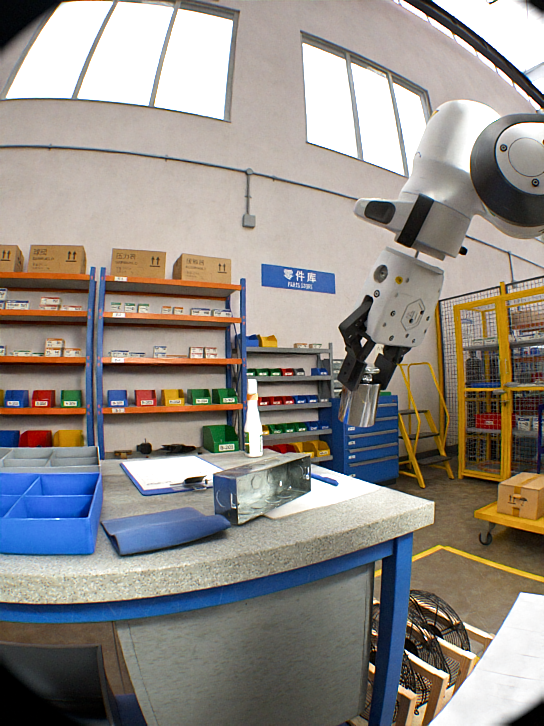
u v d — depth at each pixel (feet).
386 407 12.389
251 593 1.505
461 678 2.425
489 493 10.267
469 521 8.311
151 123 10.741
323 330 13.296
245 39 12.700
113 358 8.527
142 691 1.304
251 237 12.233
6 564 1.022
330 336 13.418
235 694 1.526
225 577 1.353
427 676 2.378
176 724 1.338
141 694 1.297
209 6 12.131
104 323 9.688
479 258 18.469
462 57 21.823
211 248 11.543
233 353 11.456
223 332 11.550
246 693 1.555
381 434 12.209
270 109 12.990
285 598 1.725
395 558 1.888
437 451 15.676
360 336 1.459
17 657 2.016
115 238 10.119
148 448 9.451
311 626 1.781
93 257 9.788
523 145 0.760
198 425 10.953
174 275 10.365
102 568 1.167
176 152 11.134
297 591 1.761
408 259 1.268
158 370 10.519
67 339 9.332
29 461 2.316
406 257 1.270
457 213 1.171
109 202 10.055
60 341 8.111
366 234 14.652
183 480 2.526
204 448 10.445
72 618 1.126
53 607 1.097
